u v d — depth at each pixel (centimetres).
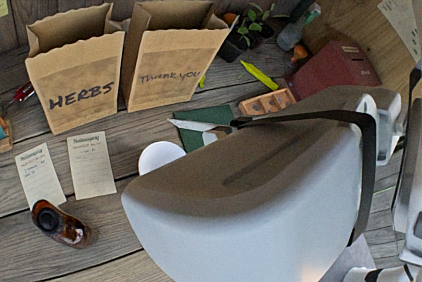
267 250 5.2
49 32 28.6
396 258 130.6
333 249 7.6
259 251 5.2
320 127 11.6
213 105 60.2
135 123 50.7
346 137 6.9
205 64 46.1
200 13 42.3
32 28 25.3
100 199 42.1
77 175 41.7
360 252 70.7
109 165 45.1
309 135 11.0
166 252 7.2
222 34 38.8
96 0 48.0
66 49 26.5
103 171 44.2
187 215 5.8
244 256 5.3
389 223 136.9
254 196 5.6
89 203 40.9
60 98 34.5
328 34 79.5
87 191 41.4
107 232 40.2
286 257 5.5
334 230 7.1
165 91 50.4
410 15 47.7
